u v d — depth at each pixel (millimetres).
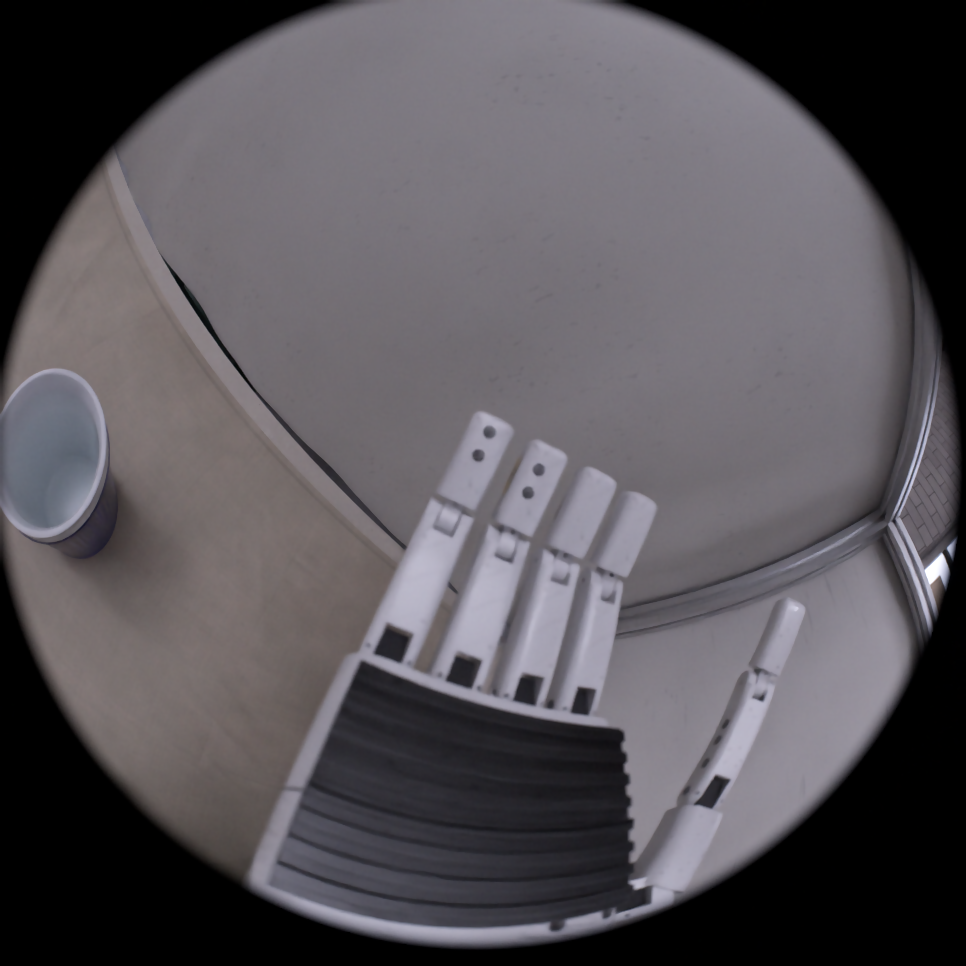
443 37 79
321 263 230
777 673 61
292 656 266
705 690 323
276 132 138
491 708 60
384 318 260
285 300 256
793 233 121
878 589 183
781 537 335
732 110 69
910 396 115
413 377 296
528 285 223
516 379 282
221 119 104
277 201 191
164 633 161
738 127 79
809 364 185
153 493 196
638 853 156
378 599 398
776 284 160
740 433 255
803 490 271
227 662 204
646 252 185
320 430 362
